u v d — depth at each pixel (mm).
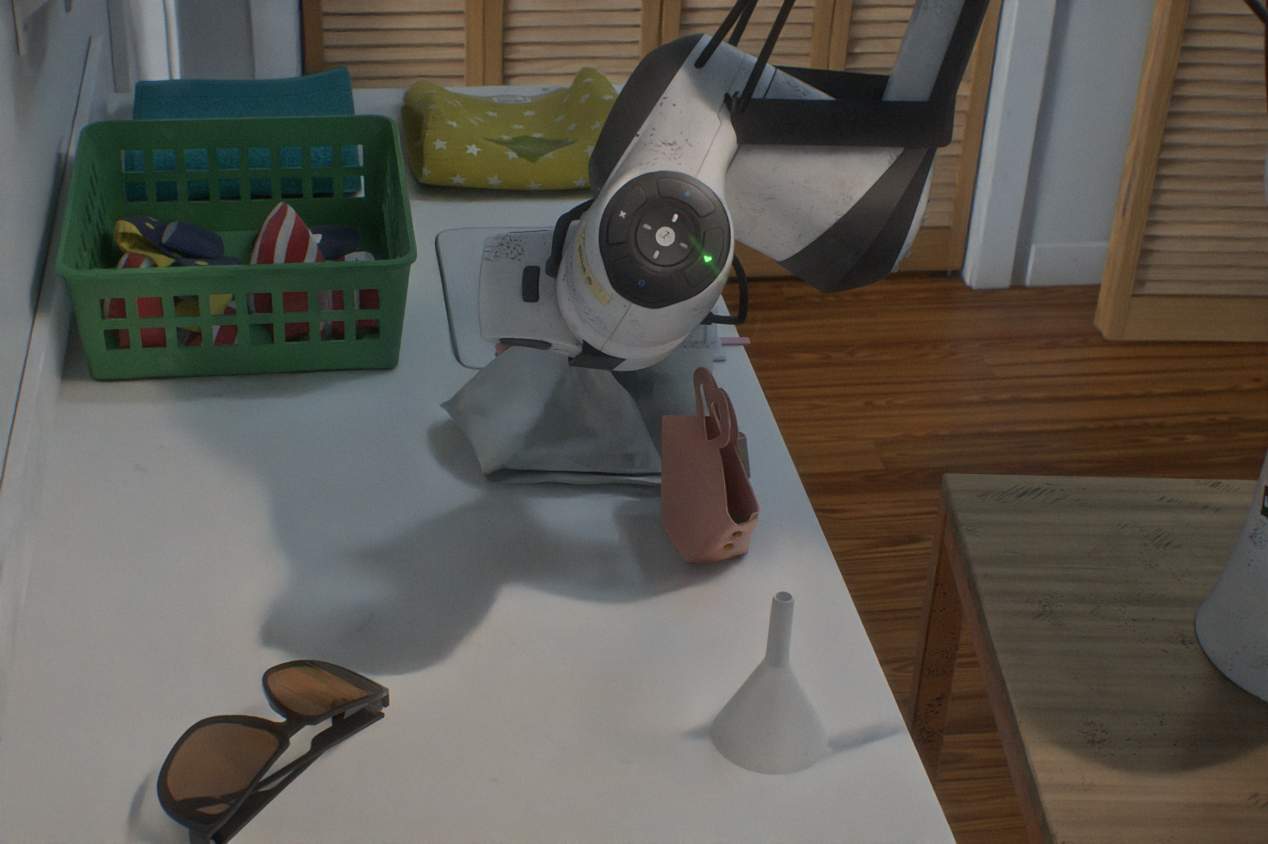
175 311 1489
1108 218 3584
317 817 1059
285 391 1440
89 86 1764
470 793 1080
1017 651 1166
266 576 1244
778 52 3345
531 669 1175
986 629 1192
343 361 1457
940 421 3196
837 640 1212
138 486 1325
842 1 3307
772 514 1329
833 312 3505
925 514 2960
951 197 3545
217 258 1562
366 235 1656
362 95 1930
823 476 3039
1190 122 3214
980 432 3172
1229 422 3233
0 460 1224
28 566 1232
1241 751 1096
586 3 3248
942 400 3254
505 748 1113
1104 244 3599
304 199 1651
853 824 1072
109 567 1245
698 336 1241
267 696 1084
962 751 2498
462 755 1107
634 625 1216
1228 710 1127
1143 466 3104
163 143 1612
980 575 1231
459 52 3259
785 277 3614
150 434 1381
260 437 1384
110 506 1303
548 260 1147
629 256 1014
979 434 3166
